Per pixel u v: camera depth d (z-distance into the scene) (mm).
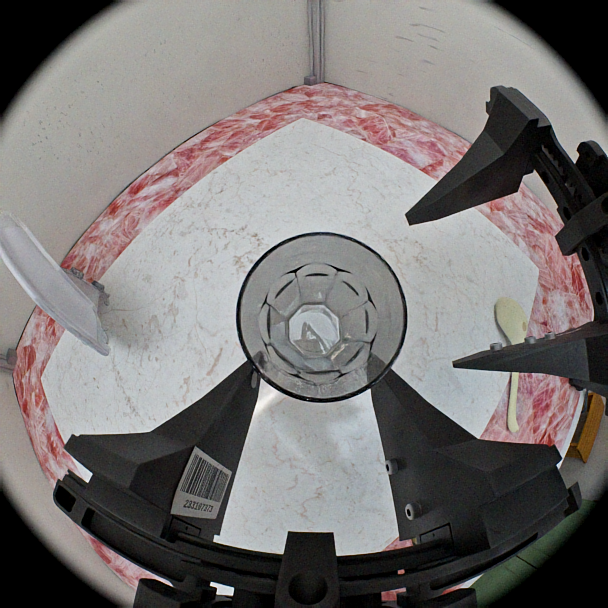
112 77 157
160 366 230
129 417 208
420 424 57
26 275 72
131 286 267
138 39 129
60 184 214
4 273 169
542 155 52
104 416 206
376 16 213
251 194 307
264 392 219
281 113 399
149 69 199
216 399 70
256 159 336
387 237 273
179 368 229
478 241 270
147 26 115
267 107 416
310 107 406
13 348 232
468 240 270
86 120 182
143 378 225
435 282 251
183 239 286
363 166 321
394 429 70
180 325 245
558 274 249
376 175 313
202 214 299
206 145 369
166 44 174
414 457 55
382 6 179
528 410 187
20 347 240
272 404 215
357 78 412
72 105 137
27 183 149
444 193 79
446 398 206
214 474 57
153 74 213
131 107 234
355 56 351
